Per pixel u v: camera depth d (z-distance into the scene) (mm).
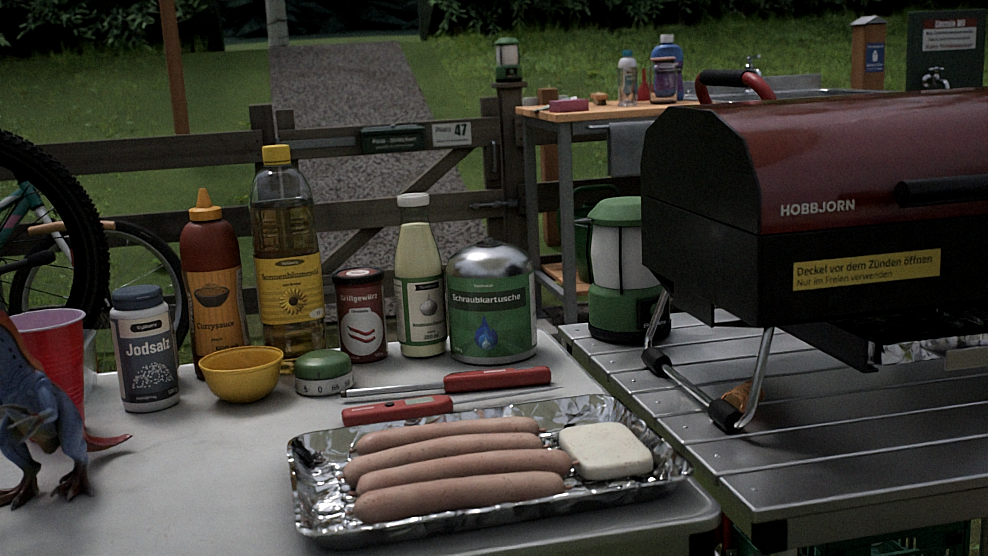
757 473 863
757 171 873
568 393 1089
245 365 1160
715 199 955
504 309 1182
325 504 844
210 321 1177
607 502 802
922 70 4249
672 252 1078
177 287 3504
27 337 981
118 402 1135
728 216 930
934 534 1762
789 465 882
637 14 9133
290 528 805
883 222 898
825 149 893
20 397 829
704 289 1002
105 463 959
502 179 4186
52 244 3343
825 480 842
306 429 1022
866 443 914
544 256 4213
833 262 895
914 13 4185
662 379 1119
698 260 1010
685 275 1048
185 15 7996
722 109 952
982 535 1637
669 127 1052
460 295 1189
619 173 3379
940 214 908
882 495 820
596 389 1098
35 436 859
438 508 797
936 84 4196
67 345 1004
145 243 3463
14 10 7823
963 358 919
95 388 1190
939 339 951
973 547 2046
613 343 1266
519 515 784
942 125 924
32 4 7502
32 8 7782
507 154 4109
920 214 904
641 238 1236
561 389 1103
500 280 1173
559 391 1097
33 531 822
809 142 893
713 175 954
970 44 4271
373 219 4038
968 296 934
